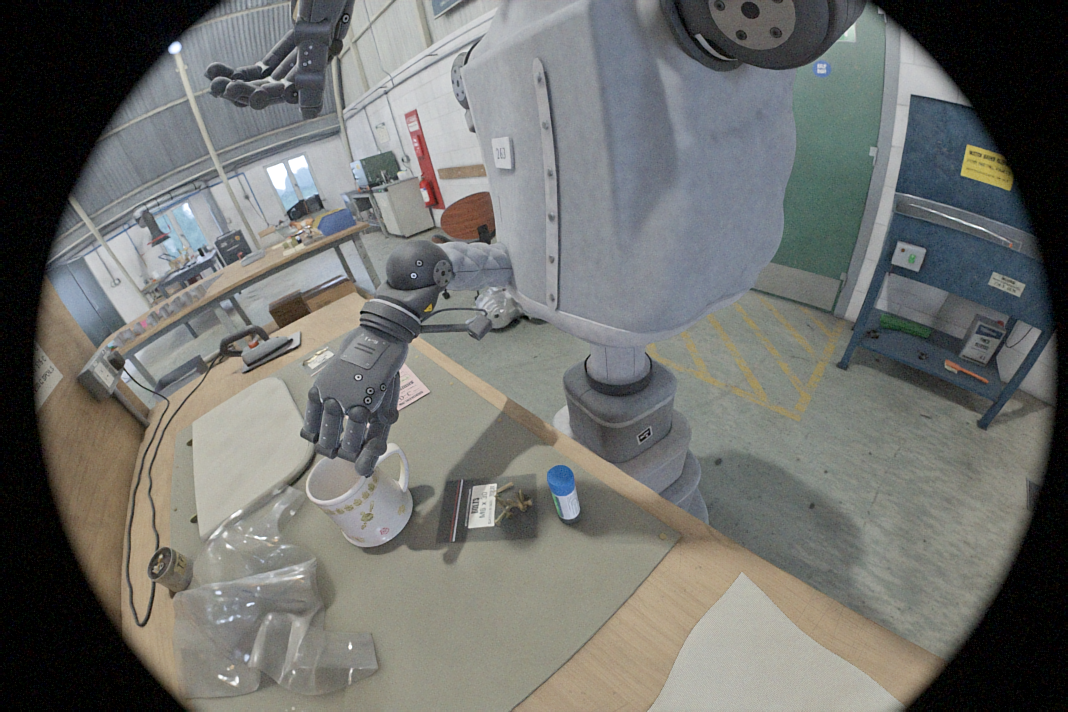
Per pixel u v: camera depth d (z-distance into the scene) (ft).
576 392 2.179
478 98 1.282
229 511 1.369
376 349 1.059
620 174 0.931
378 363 1.042
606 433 2.110
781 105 0.854
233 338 2.499
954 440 3.562
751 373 5.462
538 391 5.939
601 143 0.894
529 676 0.845
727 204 0.973
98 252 11.902
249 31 9.540
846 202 4.984
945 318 4.543
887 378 4.769
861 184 4.607
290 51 0.573
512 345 7.167
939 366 3.979
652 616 0.947
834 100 4.077
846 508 3.391
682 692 0.748
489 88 1.175
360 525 1.178
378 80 13.220
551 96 0.935
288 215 18.730
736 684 0.730
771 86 0.822
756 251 1.212
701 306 1.213
